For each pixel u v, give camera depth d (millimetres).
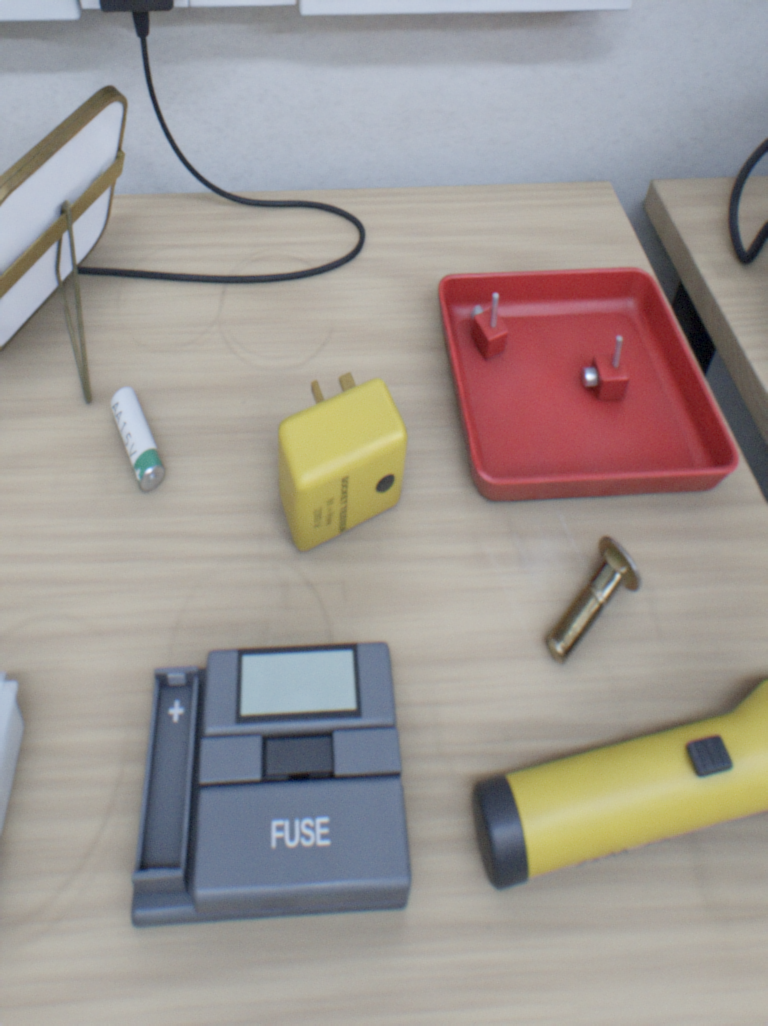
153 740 294
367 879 261
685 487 377
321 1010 254
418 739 308
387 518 376
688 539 368
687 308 566
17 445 405
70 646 333
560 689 321
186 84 536
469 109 555
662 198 551
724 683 323
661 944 266
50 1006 255
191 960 262
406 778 299
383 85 542
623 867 280
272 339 458
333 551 364
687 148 582
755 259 506
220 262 504
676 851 284
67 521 375
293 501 346
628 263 503
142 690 321
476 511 379
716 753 278
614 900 274
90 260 505
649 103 559
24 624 340
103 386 433
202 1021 252
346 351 451
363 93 545
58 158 393
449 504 381
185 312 473
